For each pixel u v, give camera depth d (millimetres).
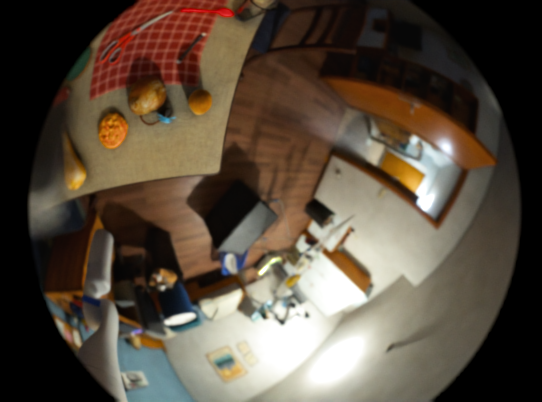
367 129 2510
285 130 1377
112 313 116
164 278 861
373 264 2523
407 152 3292
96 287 122
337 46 251
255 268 2839
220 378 1257
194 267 1752
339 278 2622
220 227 1281
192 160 374
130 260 978
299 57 851
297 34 640
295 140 1548
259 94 966
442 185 2027
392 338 816
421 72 497
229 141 1104
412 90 815
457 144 435
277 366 1764
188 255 1554
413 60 520
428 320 524
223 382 1195
